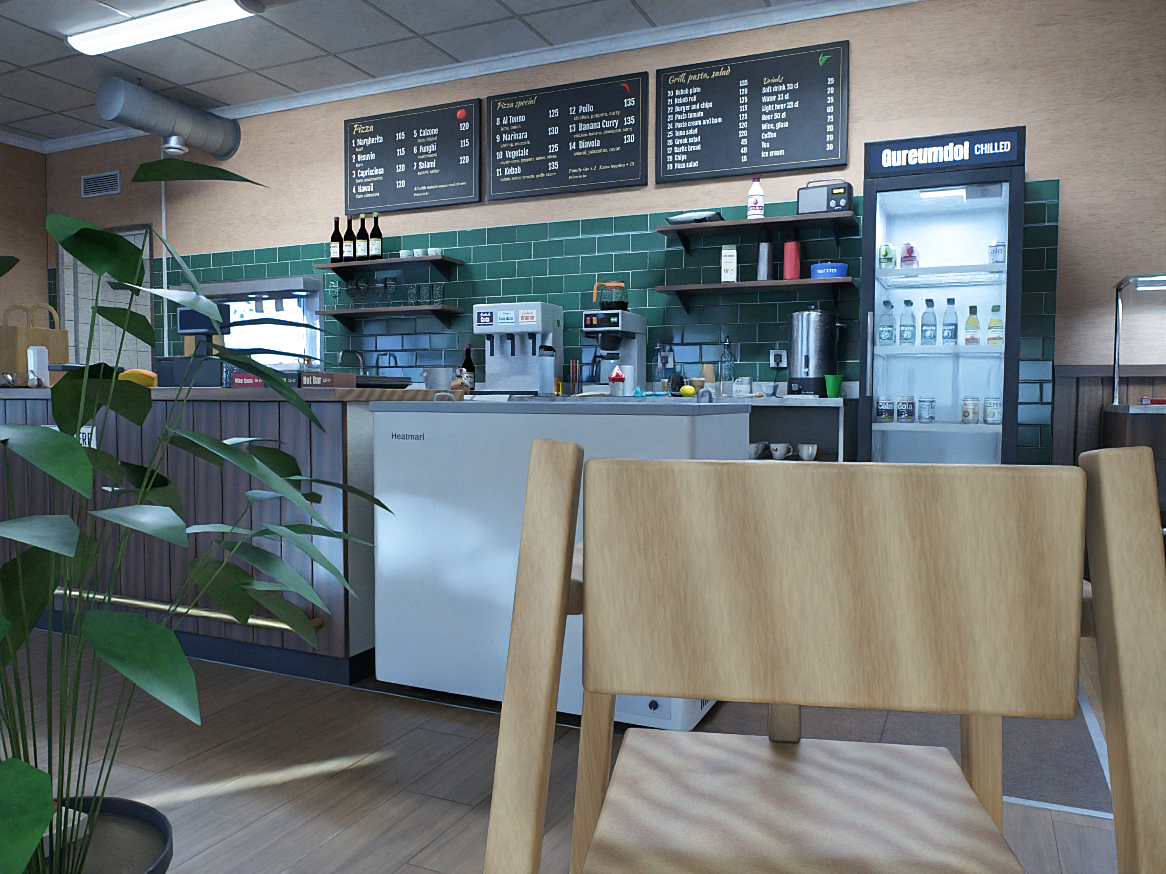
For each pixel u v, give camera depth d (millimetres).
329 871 1606
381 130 5211
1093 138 3727
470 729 2308
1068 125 3764
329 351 5503
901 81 4036
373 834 1745
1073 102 3751
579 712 2304
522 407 2329
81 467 741
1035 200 3829
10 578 1147
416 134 5110
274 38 4609
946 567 503
